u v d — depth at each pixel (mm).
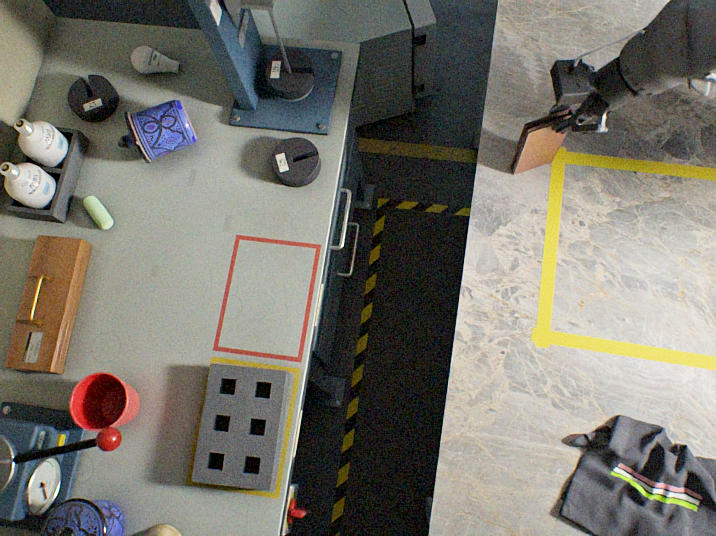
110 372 1294
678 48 926
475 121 2279
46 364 1258
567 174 1373
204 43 1491
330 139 1406
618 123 1398
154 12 2481
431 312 2097
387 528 1928
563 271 1317
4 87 1387
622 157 1376
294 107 1419
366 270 2154
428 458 1975
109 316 1326
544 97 1425
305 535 1940
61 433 1220
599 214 1345
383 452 1988
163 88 1465
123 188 1403
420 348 2068
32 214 1356
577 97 1074
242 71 1299
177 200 1388
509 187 1373
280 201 1373
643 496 1176
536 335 1284
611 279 1306
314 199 1370
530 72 1444
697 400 1234
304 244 1344
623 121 1399
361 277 2148
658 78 1014
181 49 1490
